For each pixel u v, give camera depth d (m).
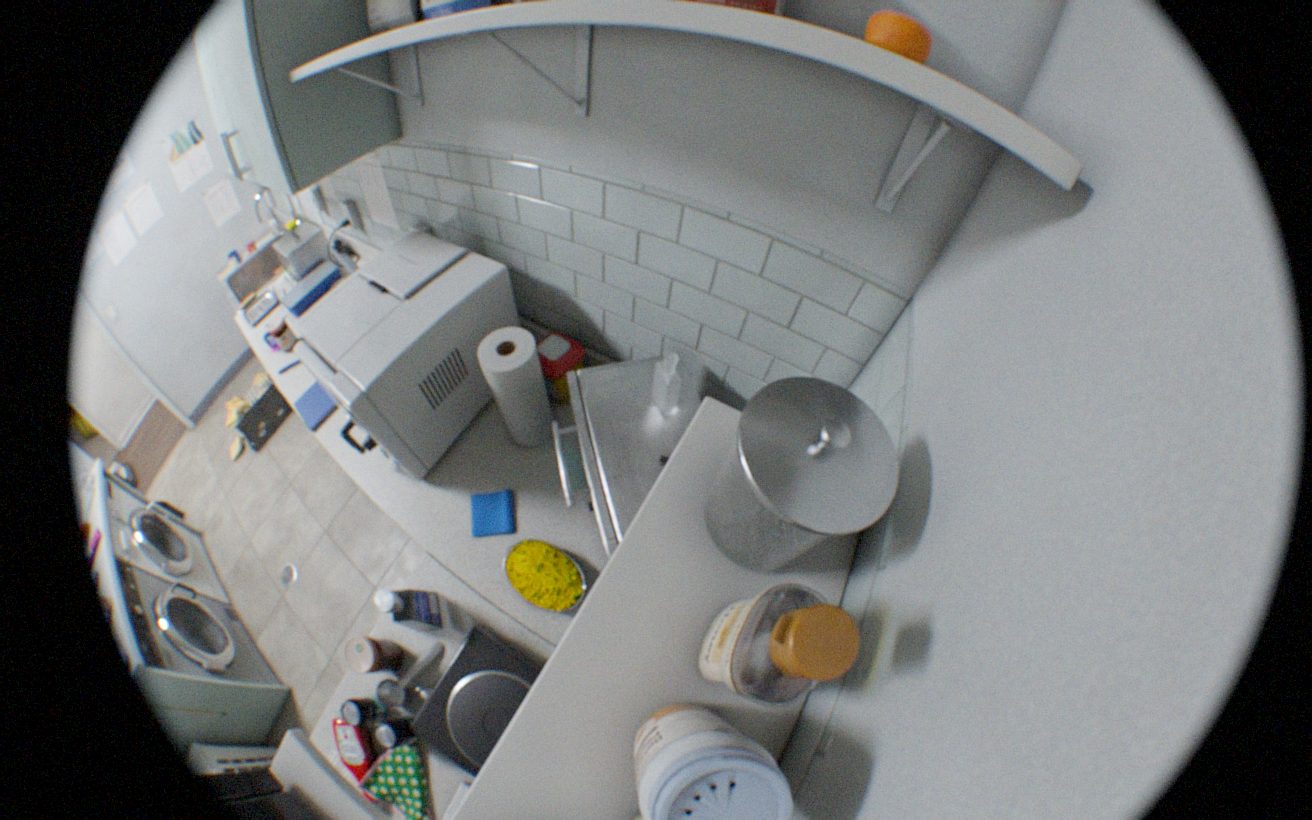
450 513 0.739
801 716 0.238
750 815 0.103
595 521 0.791
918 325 0.432
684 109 0.443
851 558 0.324
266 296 1.009
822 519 0.205
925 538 0.229
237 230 1.287
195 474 1.189
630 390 0.706
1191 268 0.062
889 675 0.179
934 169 0.360
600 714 0.225
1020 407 0.181
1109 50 0.086
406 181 0.780
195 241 0.990
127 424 0.965
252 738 0.539
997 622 0.125
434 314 0.634
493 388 0.694
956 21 0.215
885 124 0.350
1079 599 0.087
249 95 0.280
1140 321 0.095
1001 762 0.072
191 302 1.113
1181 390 0.066
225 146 0.409
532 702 0.221
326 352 0.546
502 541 0.730
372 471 0.749
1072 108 0.151
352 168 0.829
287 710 0.775
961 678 0.125
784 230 0.524
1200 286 0.057
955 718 0.111
